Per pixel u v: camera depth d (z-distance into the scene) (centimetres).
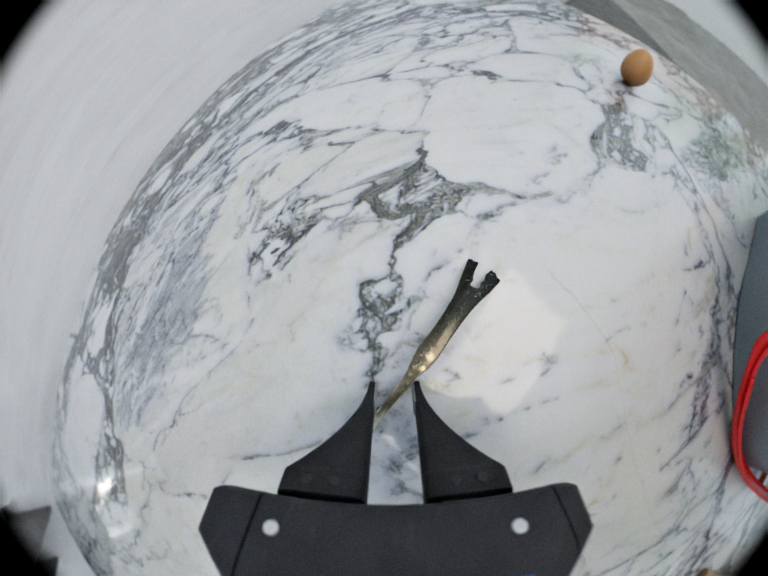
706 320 13.1
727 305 12.6
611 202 16.9
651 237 15.7
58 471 21.2
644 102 18.3
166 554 15.4
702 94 17.1
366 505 7.1
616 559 10.0
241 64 36.1
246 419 17.8
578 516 5.5
